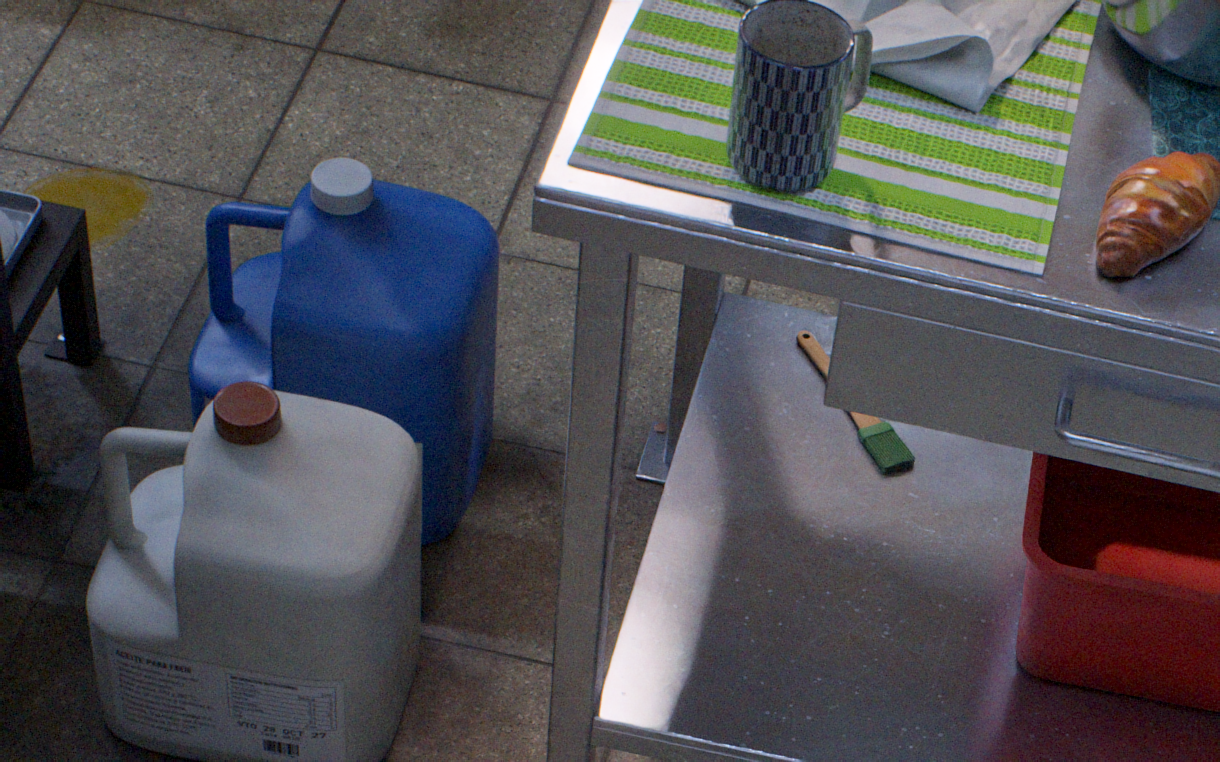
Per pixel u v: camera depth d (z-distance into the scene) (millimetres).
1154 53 2072
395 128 3209
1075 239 1959
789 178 1916
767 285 3148
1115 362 1957
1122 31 2087
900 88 2032
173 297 2966
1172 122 2066
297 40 3281
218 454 2365
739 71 1869
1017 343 1955
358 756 2570
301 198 2597
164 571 2485
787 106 1864
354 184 2562
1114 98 2075
